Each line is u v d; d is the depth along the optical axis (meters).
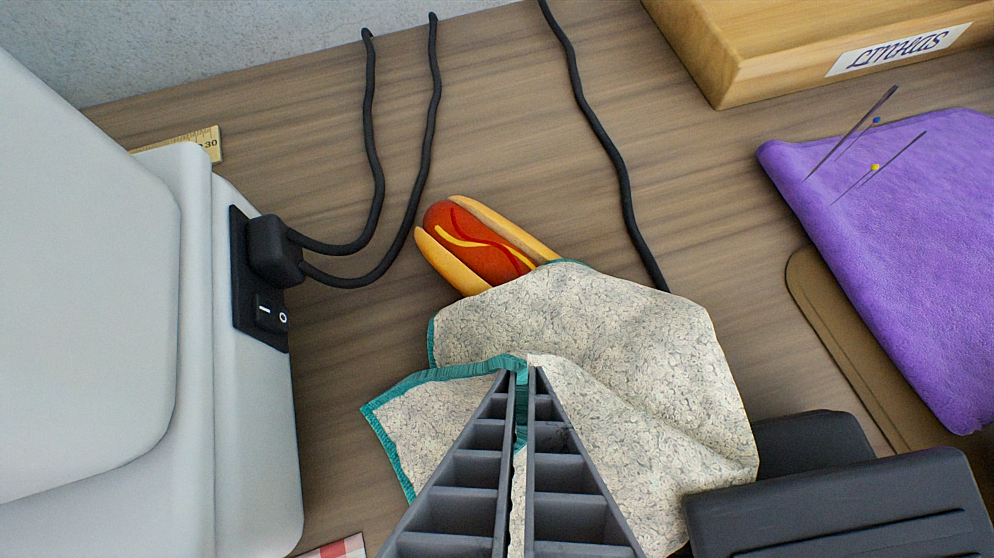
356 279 0.225
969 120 0.263
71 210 0.110
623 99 0.292
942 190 0.238
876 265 0.218
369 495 0.196
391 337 0.228
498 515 0.093
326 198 0.270
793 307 0.223
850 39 0.255
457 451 0.111
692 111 0.284
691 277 0.233
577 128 0.283
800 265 0.231
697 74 0.289
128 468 0.126
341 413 0.212
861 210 0.236
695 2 0.276
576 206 0.257
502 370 0.143
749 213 0.248
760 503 0.129
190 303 0.150
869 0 0.312
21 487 0.105
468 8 0.391
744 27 0.307
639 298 0.182
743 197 0.253
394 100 0.303
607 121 0.284
